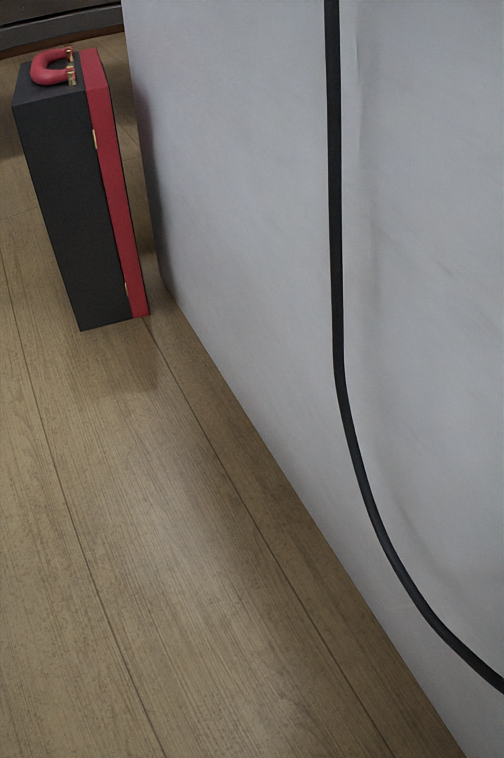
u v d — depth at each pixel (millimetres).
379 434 343
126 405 649
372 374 323
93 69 529
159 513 554
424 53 178
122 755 393
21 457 597
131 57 527
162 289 794
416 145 208
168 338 725
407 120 205
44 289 799
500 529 251
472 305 217
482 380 228
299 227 337
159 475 585
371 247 271
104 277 676
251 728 412
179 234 616
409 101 199
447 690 378
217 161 420
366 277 288
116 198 592
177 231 620
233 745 402
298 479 544
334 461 434
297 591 499
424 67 182
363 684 437
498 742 322
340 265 261
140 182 1019
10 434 618
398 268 257
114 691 431
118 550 525
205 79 375
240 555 524
